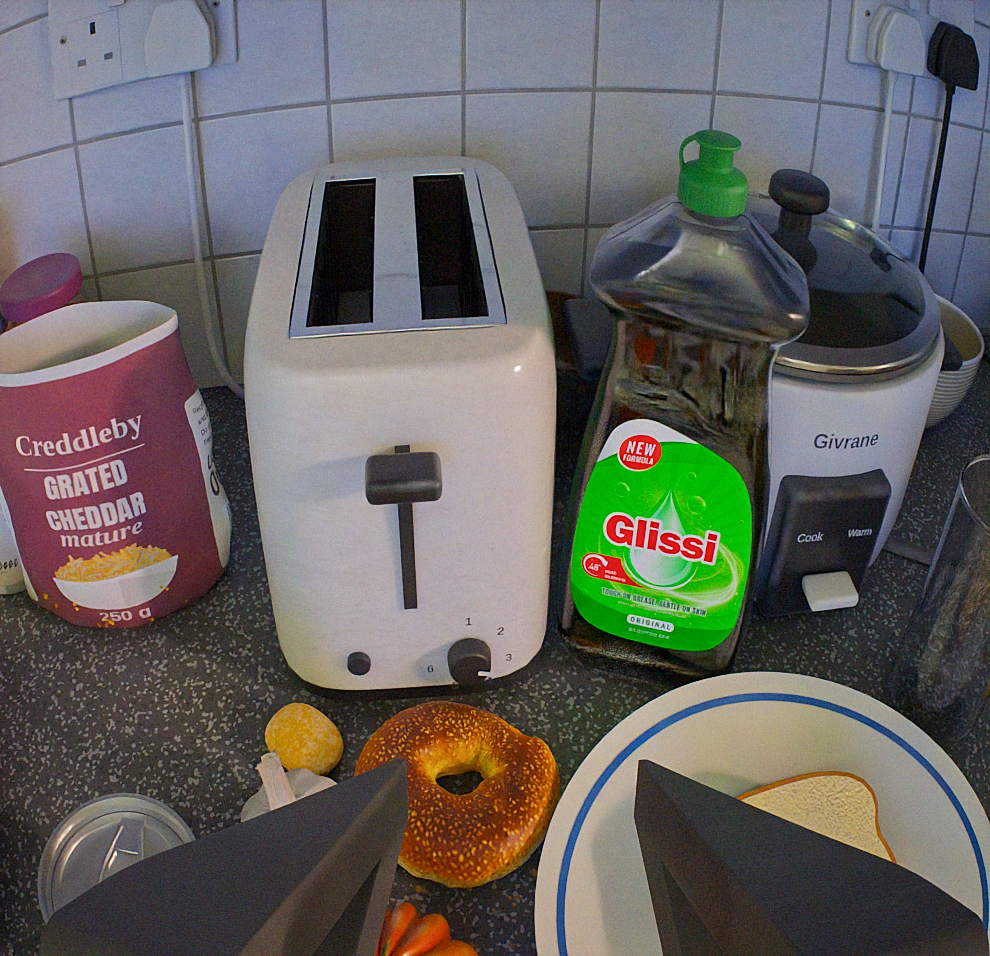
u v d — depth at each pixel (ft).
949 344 1.770
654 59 2.029
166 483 1.592
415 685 1.582
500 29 1.938
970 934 0.209
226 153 1.992
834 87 2.118
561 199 2.210
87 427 1.447
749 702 1.556
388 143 2.055
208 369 2.310
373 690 1.577
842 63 2.079
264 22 1.831
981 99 2.162
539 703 1.630
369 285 1.900
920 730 1.472
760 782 1.470
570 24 1.953
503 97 2.035
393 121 2.026
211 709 1.597
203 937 0.237
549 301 2.270
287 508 1.367
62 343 1.551
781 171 1.627
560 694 1.645
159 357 1.478
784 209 1.632
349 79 1.948
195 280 2.161
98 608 1.659
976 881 1.246
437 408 1.292
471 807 1.369
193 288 2.172
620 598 1.571
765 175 2.247
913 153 2.254
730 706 1.552
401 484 1.234
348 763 1.528
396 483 1.234
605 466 1.431
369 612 1.473
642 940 1.269
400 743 1.445
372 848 0.389
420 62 1.954
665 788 0.399
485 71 1.992
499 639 1.550
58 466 1.467
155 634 1.720
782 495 1.553
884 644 1.720
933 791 1.398
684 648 1.585
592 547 1.527
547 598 1.628
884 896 0.251
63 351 1.560
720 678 1.578
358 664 1.519
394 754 1.428
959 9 1.950
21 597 1.770
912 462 1.678
